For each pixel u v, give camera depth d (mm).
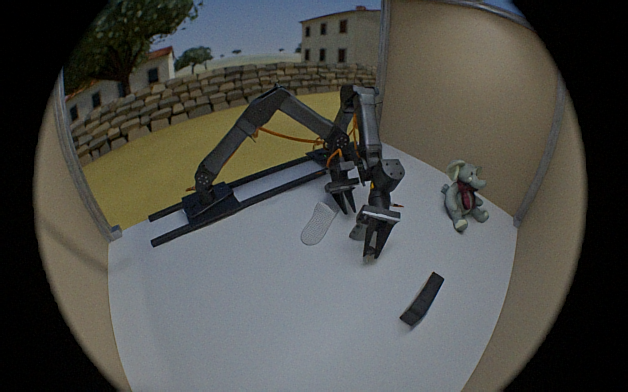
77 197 337
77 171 326
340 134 608
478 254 520
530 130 474
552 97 302
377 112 1114
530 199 533
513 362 119
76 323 128
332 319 404
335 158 665
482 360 231
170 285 429
